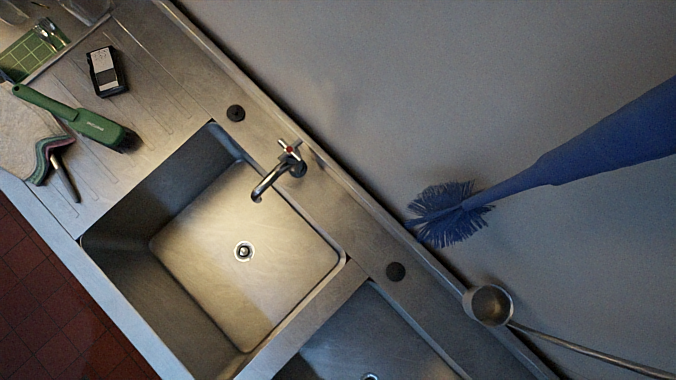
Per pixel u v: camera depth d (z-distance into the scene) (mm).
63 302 1706
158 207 1050
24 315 1695
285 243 1162
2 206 1787
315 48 465
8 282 1722
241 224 1173
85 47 955
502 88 259
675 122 131
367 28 335
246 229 1170
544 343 694
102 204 881
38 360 1660
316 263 1151
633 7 159
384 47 338
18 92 832
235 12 611
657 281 290
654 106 134
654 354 386
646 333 366
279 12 466
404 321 1119
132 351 1668
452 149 387
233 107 897
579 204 292
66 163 897
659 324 335
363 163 715
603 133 161
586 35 184
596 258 332
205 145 995
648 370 323
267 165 899
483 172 373
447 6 241
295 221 1175
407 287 847
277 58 625
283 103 865
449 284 765
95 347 1670
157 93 932
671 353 358
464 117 324
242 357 1060
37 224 872
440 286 847
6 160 882
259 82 895
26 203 881
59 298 1709
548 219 345
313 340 1110
